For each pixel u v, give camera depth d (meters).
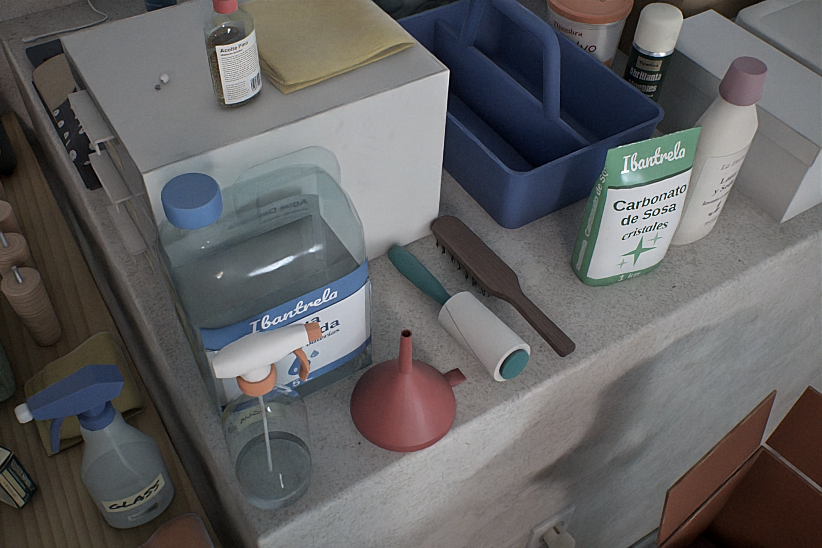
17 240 1.084
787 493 0.933
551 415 0.959
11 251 1.070
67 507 0.956
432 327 0.938
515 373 0.869
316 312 0.764
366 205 0.926
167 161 0.742
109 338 1.084
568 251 1.027
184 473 0.989
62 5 1.401
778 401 1.605
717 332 1.096
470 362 0.905
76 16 1.374
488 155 0.982
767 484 0.953
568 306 0.965
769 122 1.021
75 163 1.101
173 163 0.740
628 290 0.984
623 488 1.384
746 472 0.972
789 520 0.952
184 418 0.979
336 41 0.869
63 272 1.206
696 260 1.022
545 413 0.944
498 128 1.168
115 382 0.775
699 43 1.118
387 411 0.819
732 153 0.931
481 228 1.051
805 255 1.084
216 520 1.254
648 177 0.879
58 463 0.994
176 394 0.938
